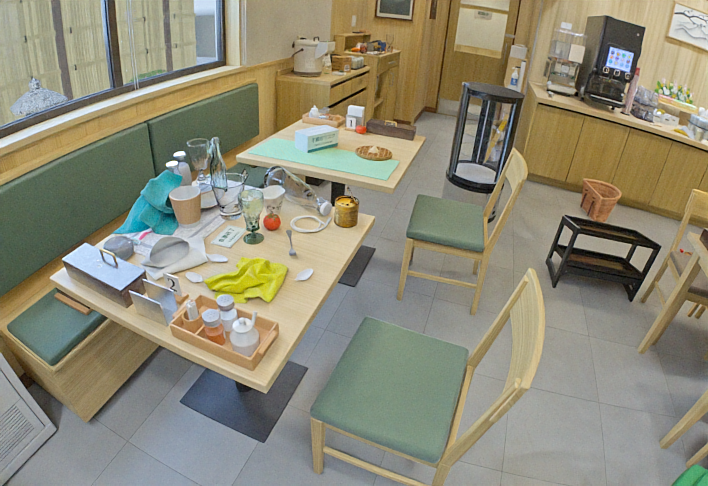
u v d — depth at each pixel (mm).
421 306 2013
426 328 1877
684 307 2053
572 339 1829
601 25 2778
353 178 1591
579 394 1529
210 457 1225
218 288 939
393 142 2016
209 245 1125
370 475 1226
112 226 1663
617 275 2050
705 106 3269
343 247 1165
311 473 1219
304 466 1240
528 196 3292
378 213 2828
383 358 1160
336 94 2837
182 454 1217
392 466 1259
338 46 3572
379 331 1258
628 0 3127
